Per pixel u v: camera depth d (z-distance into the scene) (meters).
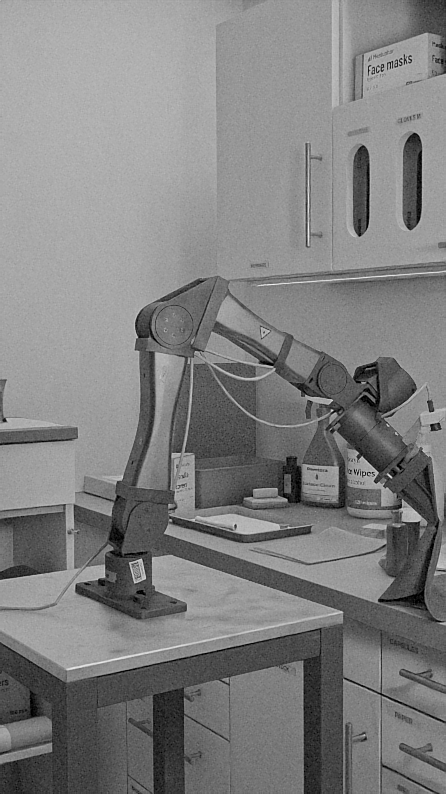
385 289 2.383
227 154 2.322
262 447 2.828
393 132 1.862
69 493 2.239
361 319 2.458
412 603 1.516
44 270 2.556
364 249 1.941
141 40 2.670
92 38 2.597
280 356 1.446
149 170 2.700
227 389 2.734
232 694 1.927
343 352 2.520
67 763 1.134
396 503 2.228
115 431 2.681
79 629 1.279
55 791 1.160
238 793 1.922
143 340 1.394
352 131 1.957
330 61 2.004
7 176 2.494
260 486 2.462
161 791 1.687
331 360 1.481
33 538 2.421
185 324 1.387
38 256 2.545
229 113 2.309
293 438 2.706
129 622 1.308
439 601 1.505
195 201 2.779
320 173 2.042
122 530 1.390
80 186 2.597
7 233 2.500
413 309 2.307
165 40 2.708
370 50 2.037
